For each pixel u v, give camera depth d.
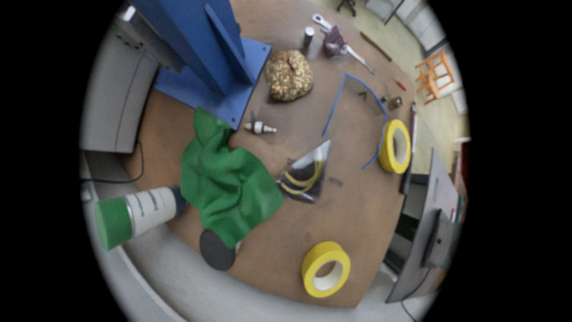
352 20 1.218
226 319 0.160
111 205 0.076
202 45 0.128
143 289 0.083
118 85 0.147
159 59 0.140
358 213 0.257
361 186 0.259
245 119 0.265
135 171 0.263
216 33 0.138
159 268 0.161
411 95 0.266
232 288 0.238
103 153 0.221
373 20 1.224
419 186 0.588
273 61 0.250
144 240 0.181
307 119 0.264
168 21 0.071
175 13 0.070
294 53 0.228
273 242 0.256
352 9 1.154
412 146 0.240
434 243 0.174
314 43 0.270
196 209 0.259
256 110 0.265
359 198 0.258
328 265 0.253
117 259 0.076
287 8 0.275
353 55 0.267
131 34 0.072
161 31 0.086
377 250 0.252
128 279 0.073
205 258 0.192
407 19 1.072
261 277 0.253
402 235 0.366
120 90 0.158
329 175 0.260
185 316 0.120
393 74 0.268
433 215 0.203
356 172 0.260
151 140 0.265
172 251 0.222
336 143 0.262
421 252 0.199
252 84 0.255
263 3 0.277
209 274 0.239
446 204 0.202
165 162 0.263
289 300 0.268
